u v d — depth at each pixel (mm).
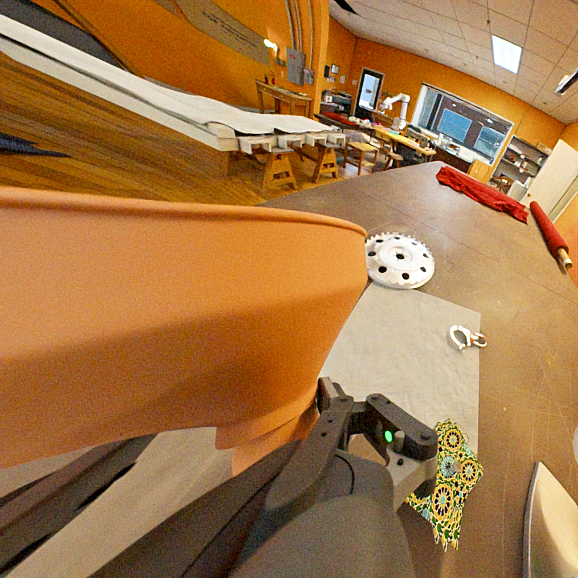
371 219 805
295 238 68
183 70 2602
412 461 61
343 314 101
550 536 245
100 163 1213
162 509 179
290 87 2888
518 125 5214
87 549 170
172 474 187
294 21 2326
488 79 4478
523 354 571
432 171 1920
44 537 55
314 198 743
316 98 2948
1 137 1129
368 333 429
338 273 87
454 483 237
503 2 1613
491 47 2739
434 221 1042
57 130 1319
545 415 427
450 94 5140
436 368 432
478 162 6052
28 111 1373
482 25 2183
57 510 54
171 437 199
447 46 3428
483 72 4128
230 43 2799
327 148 2120
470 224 1222
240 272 51
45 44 974
